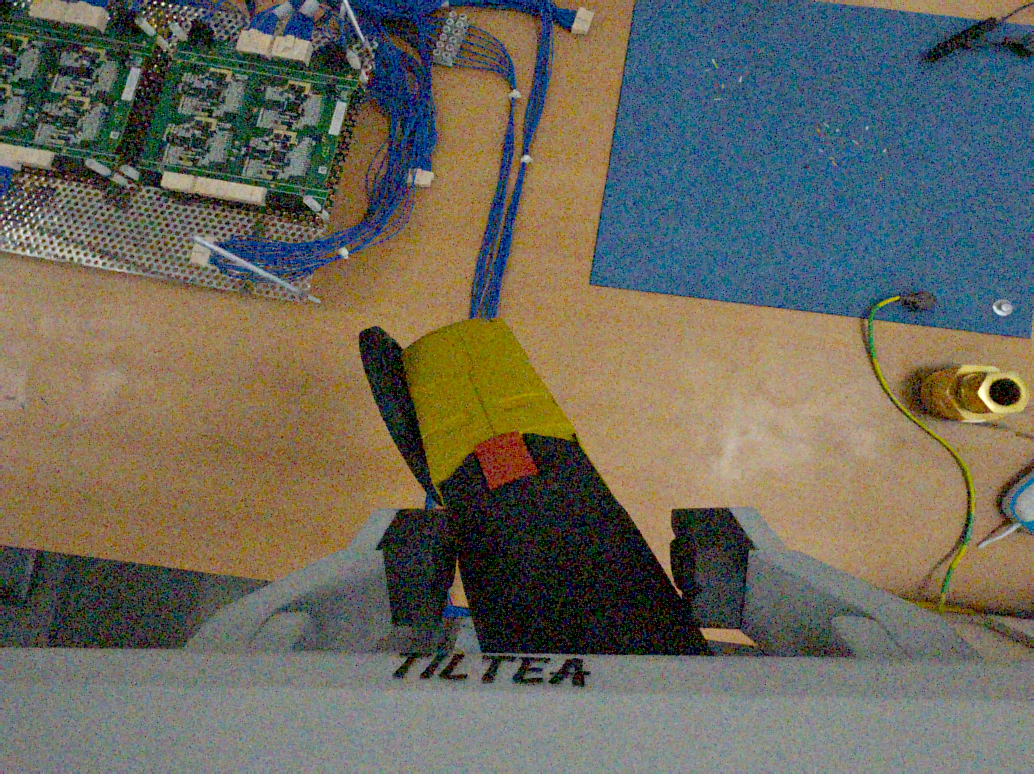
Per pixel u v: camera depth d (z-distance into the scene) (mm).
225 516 404
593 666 52
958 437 405
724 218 420
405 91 430
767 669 51
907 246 417
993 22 423
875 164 423
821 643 74
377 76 436
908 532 399
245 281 383
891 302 413
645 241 419
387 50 424
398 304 418
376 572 87
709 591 87
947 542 398
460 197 426
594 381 411
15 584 947
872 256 417
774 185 422
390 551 88
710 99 429
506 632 88
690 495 403
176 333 417
